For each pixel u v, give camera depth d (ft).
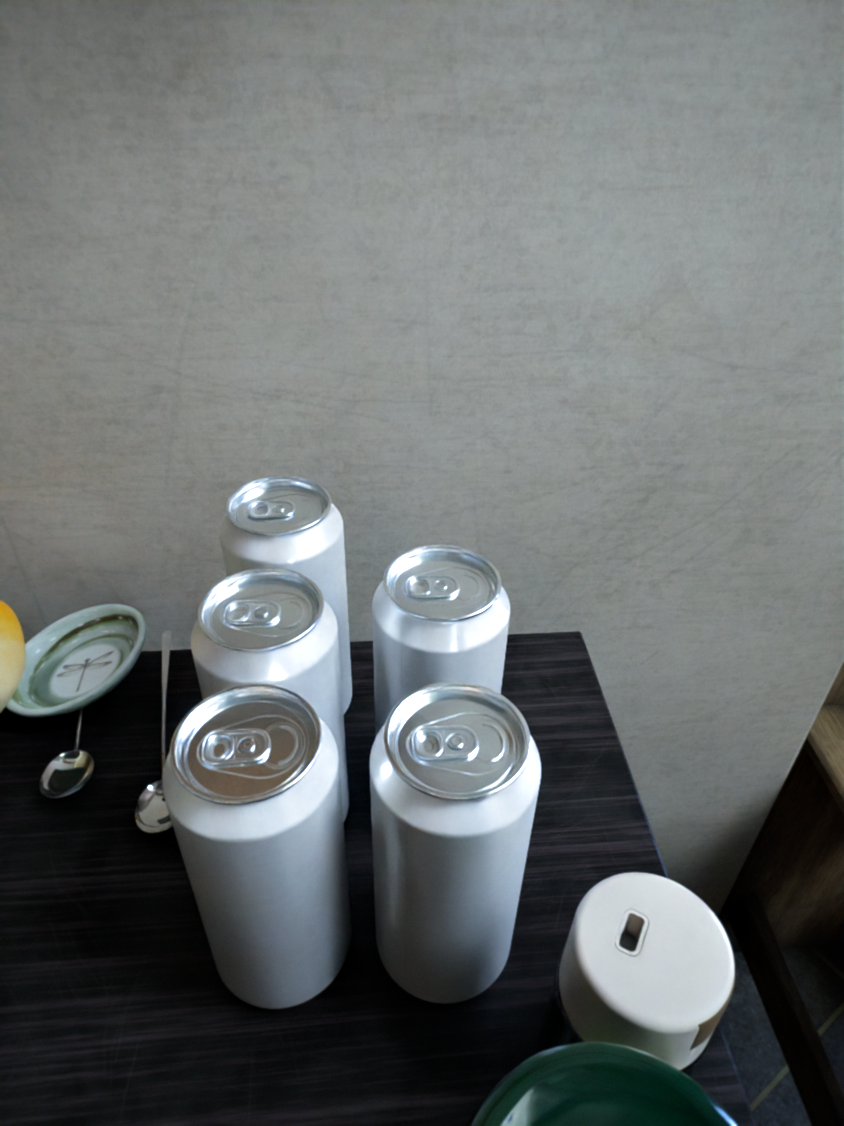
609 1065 0.717
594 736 1.611
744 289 1.567
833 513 1.944
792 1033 2.905
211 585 1.912
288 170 1.362
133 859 1.373
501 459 1.763
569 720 1.643
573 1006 0.927
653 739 2.441
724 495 1.880
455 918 1.013
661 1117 0.688
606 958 0.890
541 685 1.720
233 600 1.165
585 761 1.560
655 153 1.397
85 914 1.293
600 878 1.362
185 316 1.503
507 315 1.557
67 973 1.219
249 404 1.627
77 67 1.244
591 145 1.380
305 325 1.534
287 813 0.901
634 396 1.694
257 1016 1.175
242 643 1.093
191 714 0.972
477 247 1.471
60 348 1.520
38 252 1.409
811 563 2.041
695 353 1.644
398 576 1.218
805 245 1.523
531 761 0.956
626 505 1.873
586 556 1.960
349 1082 1.109
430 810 0.899
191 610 1.956
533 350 1.608
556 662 1.777
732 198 1.456
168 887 1.333
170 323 1.509
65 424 1.618
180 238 1.415
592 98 1.335
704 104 1.355
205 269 1.452
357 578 1.939
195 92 1.279
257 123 1.314
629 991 0.862
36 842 1.395
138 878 1.345
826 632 2.208
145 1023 1.164
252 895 0.960
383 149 1.355
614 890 0.955
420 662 1.155
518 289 1.527
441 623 1.130
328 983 1.181
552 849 1.405
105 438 1.646
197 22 1.222
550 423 1.717
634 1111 0.692
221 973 1.160
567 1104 0.695
